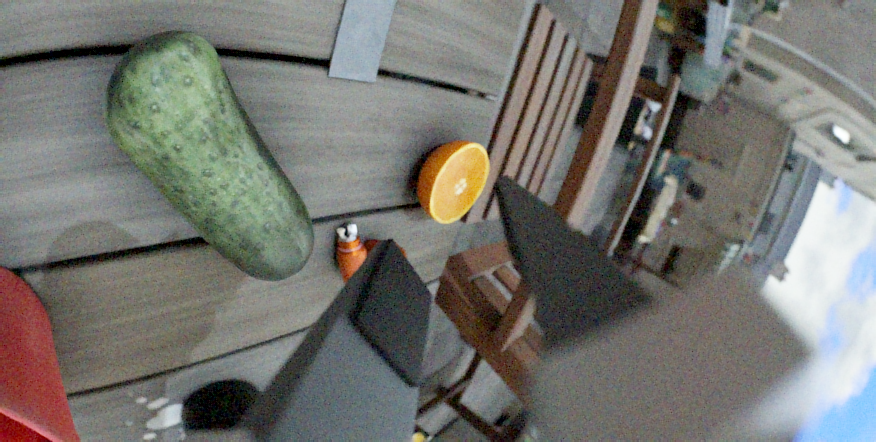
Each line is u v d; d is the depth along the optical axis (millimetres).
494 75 295
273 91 163
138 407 157
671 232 6927
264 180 136
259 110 162
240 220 130
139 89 78
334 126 203
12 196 67
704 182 6249
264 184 135
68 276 103
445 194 266
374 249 81
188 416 178
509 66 531
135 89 77
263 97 160
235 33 132
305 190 208
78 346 113
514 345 394
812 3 1893
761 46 2745
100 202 111
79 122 90
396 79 223
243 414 193
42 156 78
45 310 92
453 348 2204
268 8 138
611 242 798
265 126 169
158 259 148
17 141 64
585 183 312
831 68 1975
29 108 65
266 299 220
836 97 2021
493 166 637
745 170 5502
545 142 775
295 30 154
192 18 112
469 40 251
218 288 186
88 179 103
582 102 1262
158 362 165
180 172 103
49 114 75
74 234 103
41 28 55
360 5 171
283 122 176
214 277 181
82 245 108
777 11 1477
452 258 507
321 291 259
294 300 241
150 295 149
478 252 558
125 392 146
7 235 67
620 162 3661
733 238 5845
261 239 142
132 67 77
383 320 62
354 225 240
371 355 57
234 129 117
